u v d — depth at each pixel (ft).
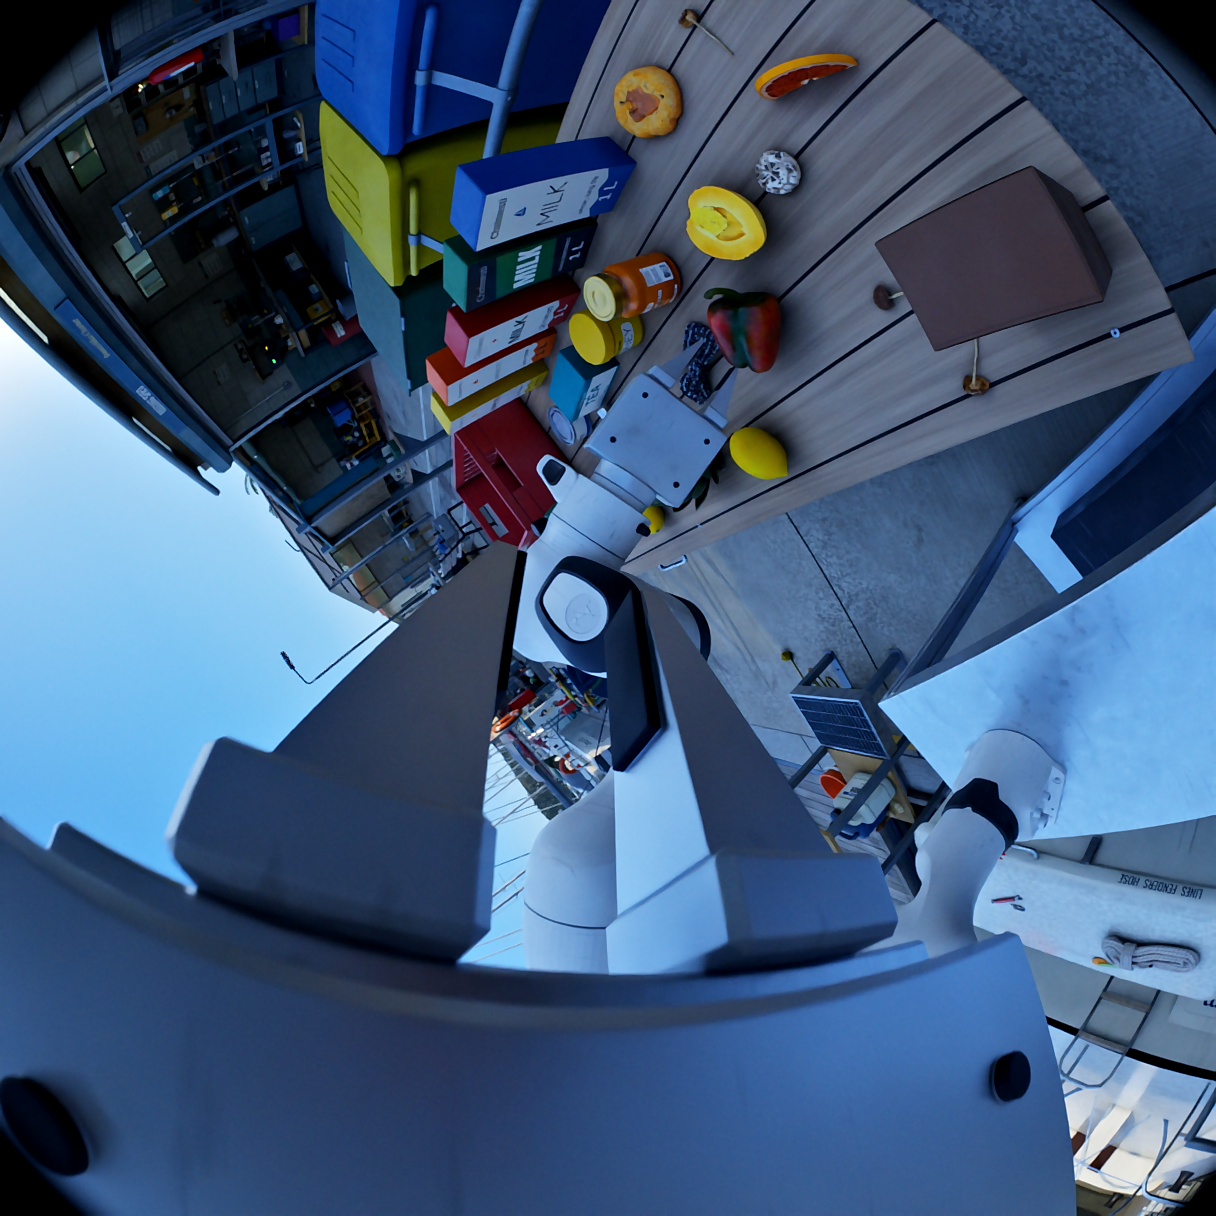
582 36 1.675
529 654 1.547
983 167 0.606
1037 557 3.114
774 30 0.601
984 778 1.808
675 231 1.489
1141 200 0.959
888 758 5.855
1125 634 1.130
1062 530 2.538
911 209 0.850
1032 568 3.630
